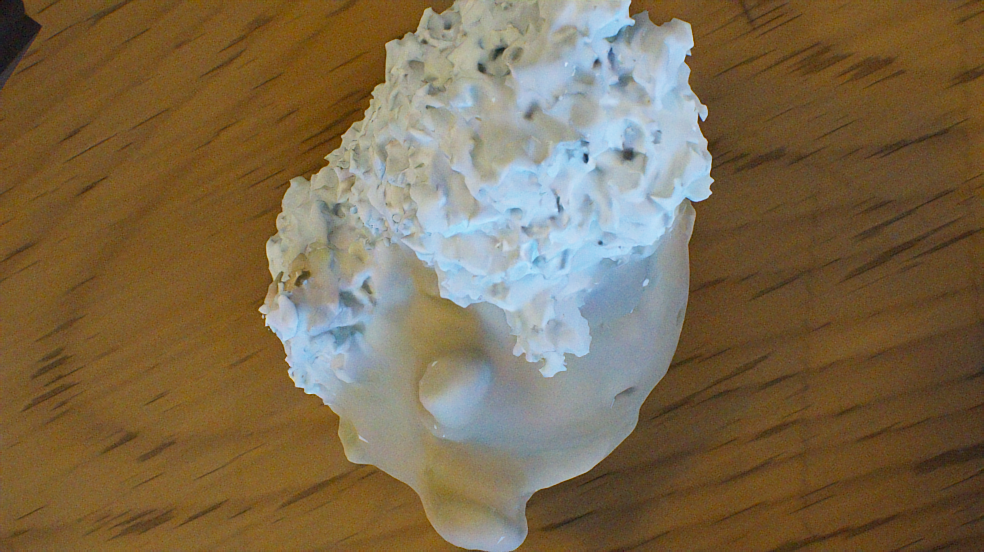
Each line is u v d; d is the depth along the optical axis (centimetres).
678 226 12.7
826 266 13.7
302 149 14.5
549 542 14.5
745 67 13.7
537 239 10.8
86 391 15.2
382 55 14.3
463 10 11.0
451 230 10.9
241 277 14.8
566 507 14.4
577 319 11.6
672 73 10.5
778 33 13.6
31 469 15.4
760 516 14.1
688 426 14.1
